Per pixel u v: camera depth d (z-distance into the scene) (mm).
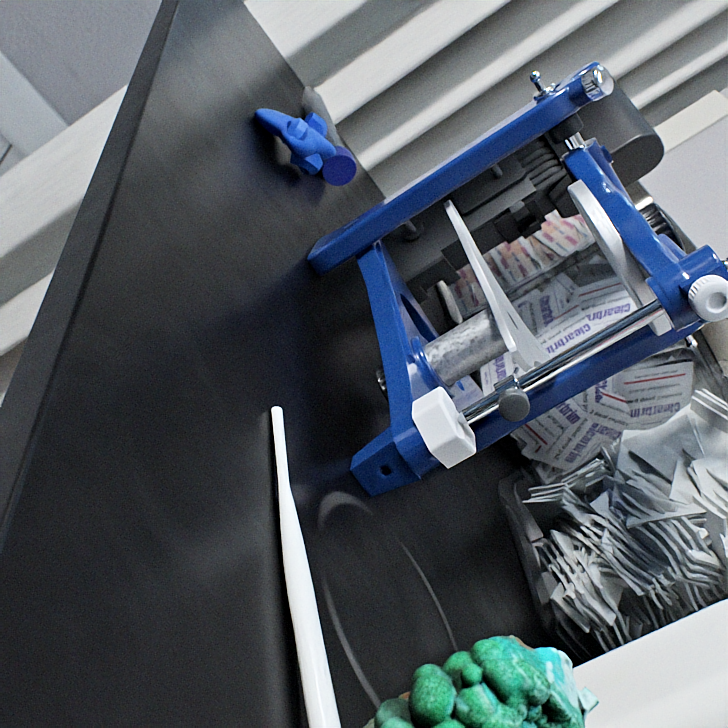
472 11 828
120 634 162
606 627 480
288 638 214
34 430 173
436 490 396
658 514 437
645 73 894
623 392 570
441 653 296
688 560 421
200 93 404
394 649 265
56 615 151
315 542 256
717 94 863
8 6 2018
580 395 568
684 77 873
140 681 160
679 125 865
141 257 256
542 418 576
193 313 267
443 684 182
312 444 295
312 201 486
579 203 332
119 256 244
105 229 246
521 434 583
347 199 577
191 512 206
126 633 164
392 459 307
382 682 246
